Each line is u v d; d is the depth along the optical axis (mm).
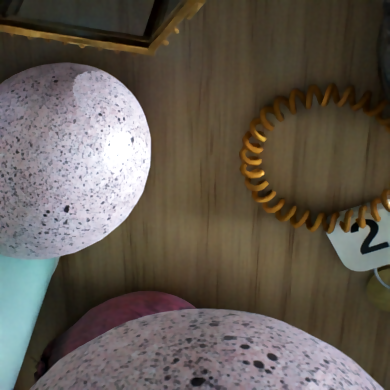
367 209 348
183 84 329
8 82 302
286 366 93
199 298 388
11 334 325
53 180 287
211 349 93
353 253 361
